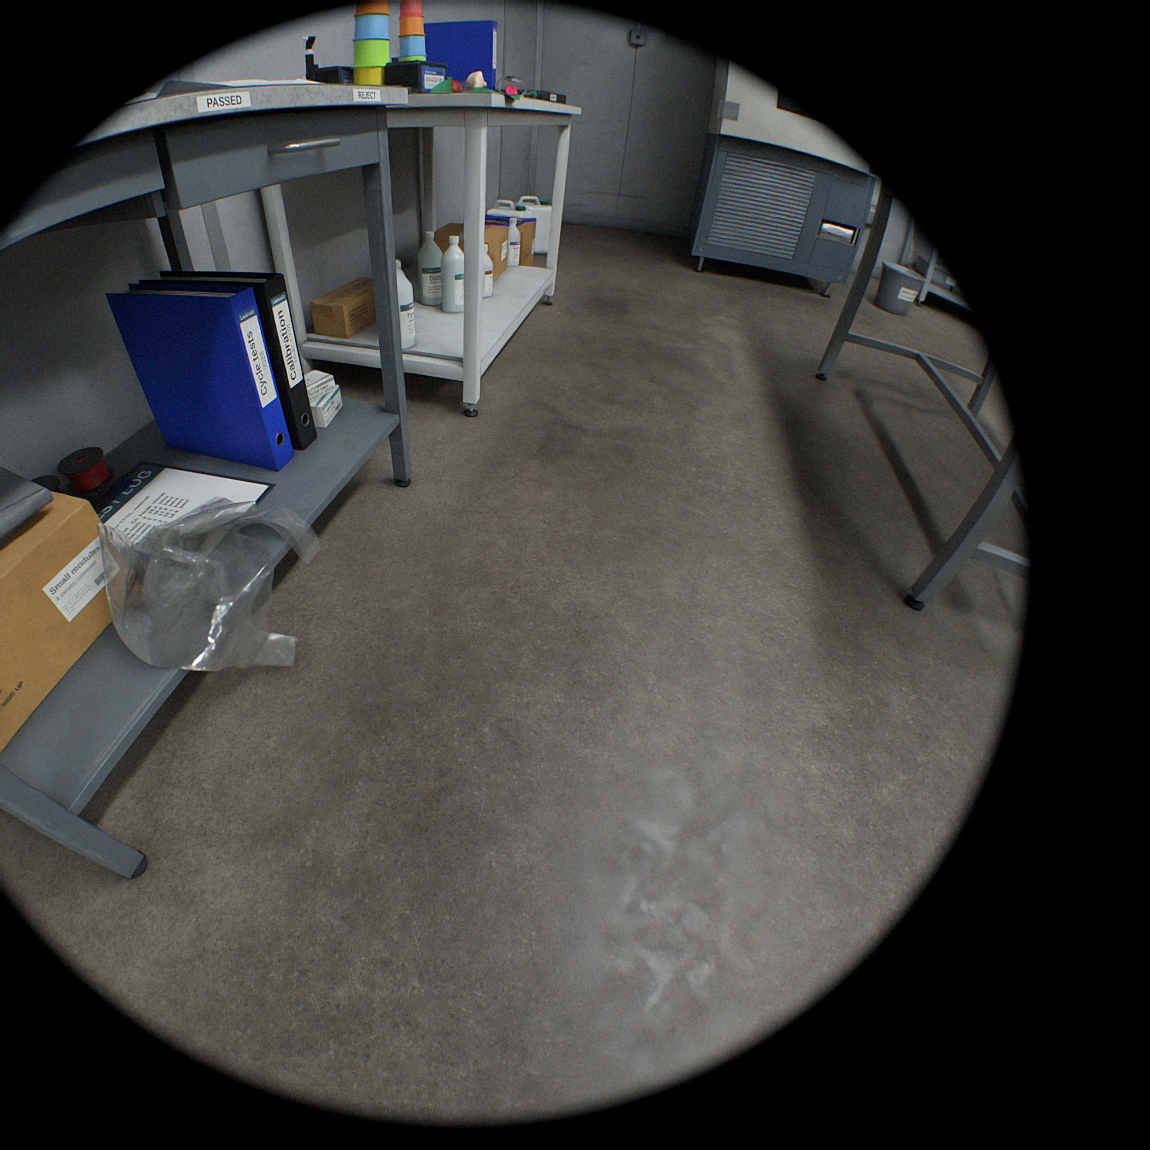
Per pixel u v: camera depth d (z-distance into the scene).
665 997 0.515
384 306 0.908
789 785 0.696
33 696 0.556
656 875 0.618
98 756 0.524
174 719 0.772
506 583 0.988
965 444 1.445
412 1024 0.502
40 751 0.522
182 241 0.961
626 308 2.185
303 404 0.927
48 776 0.502
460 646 0.880
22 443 0.836
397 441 1.119
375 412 1.074
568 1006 0.514
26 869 0.585
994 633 0.881
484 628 0.908
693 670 0.845
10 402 0.792
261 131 0.495
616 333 1.953
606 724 0.775
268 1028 0.489
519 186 3.370
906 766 0.702
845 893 0.579
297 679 0.830
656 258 2.927
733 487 1.222
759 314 2.225
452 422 1.434
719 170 2.306
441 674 0.839
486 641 0.888
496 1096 0.444
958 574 1.007
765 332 2.047
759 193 2.313
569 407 1.502
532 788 0.705
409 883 0.615
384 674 0.839
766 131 2.026
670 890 0.603
